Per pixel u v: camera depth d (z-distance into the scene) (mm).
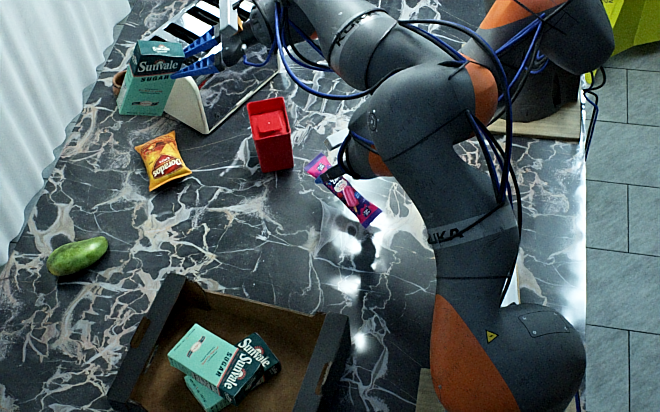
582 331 1799
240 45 1669
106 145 2234
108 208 2101
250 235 2018
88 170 2184
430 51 1404
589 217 3018
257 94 2311
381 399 1736
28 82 2062
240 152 2184
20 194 2092
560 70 2117
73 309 1925
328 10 1502
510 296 1825
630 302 2795
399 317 1852
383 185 2083
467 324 1291
